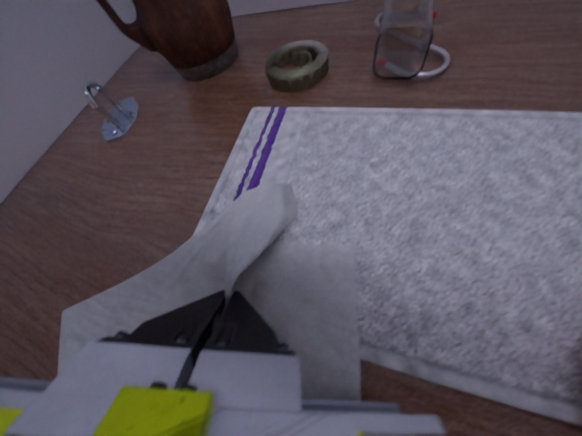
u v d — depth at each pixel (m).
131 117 0.334
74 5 0.349
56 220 0.269
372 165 0.207
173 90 0.350
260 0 0.395
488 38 0.259
